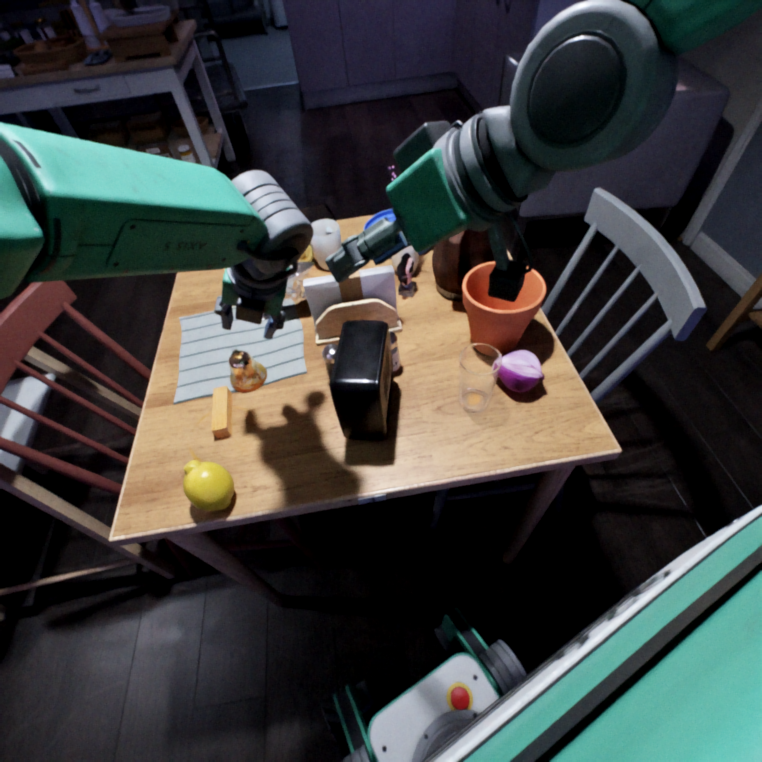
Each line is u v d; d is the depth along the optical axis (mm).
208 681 1130
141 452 707
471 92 3169
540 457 649
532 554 1268
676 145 1610
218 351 841
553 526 1314
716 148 1864
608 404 1574
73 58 2103
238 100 3034
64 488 1523
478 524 1335
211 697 1108
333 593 1242
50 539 1408
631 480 1387
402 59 3402
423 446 675
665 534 1275
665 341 1741
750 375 1607
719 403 1542
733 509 1306
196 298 950
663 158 1648
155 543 1374
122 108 3610
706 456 1419
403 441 684
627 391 1603
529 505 915
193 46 2565
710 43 1810
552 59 206
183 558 1197
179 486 663
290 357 816
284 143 3229
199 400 767
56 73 2040
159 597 1270
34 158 217
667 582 144
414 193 288
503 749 97
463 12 3057
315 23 3146
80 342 2001
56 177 222
